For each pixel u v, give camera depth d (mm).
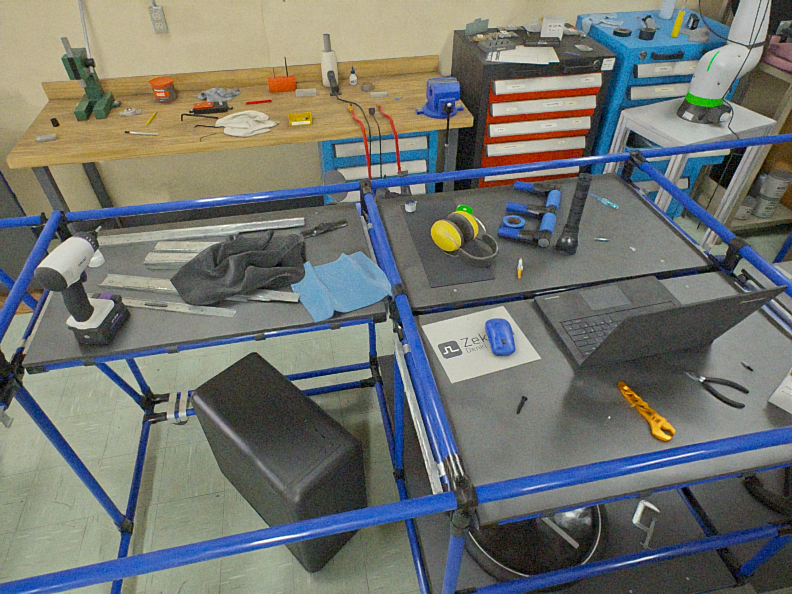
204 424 1637
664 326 1009
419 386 1118
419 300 1299
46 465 1965
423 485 1724
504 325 1179
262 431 1483
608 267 1390
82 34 2416
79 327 1154
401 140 2478
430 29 2699
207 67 2608
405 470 1765
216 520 1801
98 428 2083
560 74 2405
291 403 1554
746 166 2197
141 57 2523
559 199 1588
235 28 2520
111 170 2852
